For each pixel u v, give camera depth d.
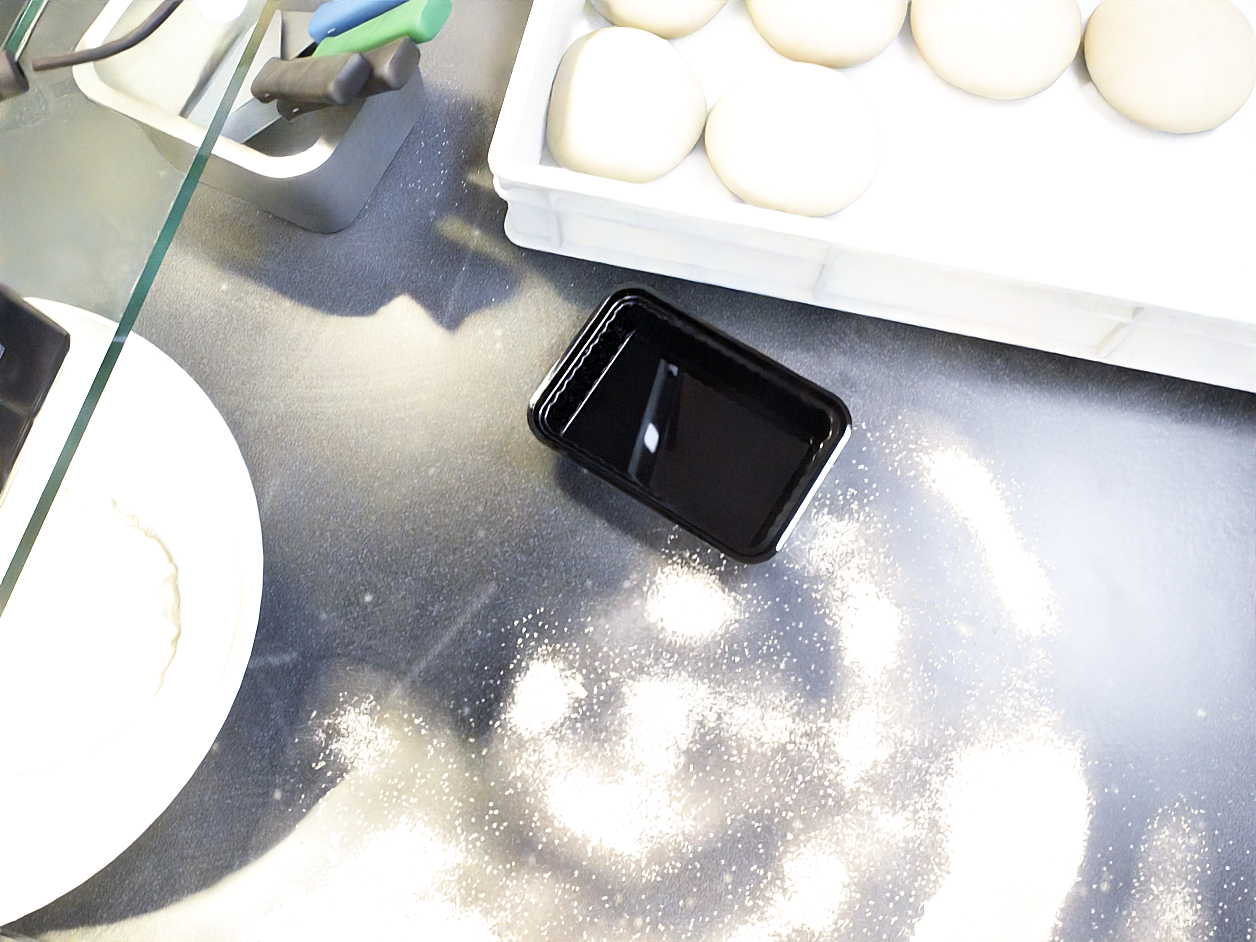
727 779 0.638
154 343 0.720
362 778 0.640
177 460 0.648
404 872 0.624
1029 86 0.736
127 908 0.620
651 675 0.656
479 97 0.773
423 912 0.618
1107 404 0.705
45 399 0.341
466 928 0.616
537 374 0.712
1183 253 0.722
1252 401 0.705
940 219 0.730
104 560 0.661
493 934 0.615
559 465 0.694
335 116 0.653
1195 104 0.721
